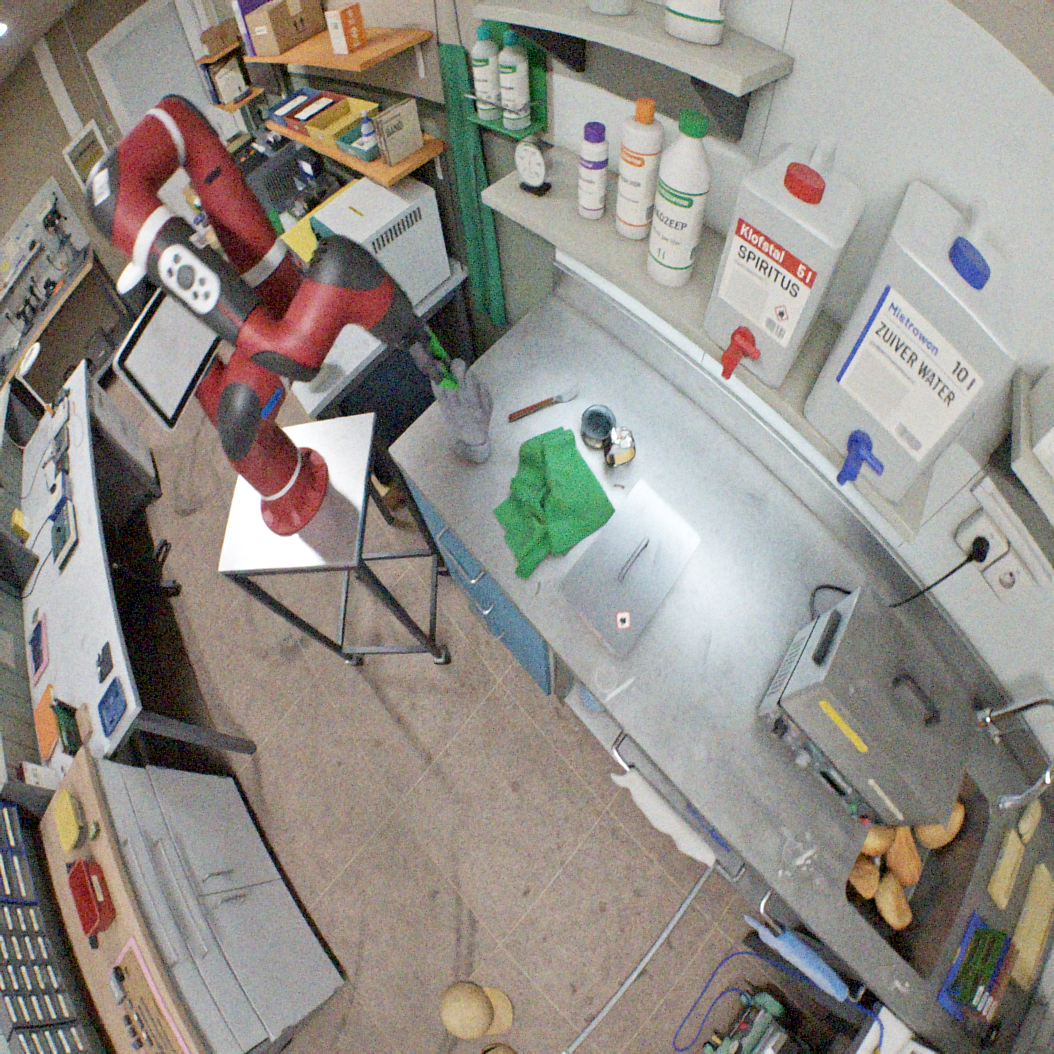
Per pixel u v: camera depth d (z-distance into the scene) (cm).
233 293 50.4
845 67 38.9
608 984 128.2
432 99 107.3
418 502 120.4
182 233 44.6
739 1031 103.4
